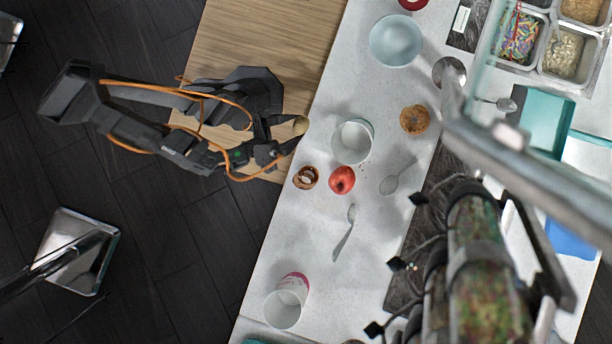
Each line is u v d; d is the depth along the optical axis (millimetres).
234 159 683
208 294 1739
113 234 1726
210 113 827
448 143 385
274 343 878
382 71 905
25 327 1735
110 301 1739
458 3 911
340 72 905
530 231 530
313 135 899
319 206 892
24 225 1755
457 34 907
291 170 895
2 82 1783
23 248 1750
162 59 1786
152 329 1733
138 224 1753
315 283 884
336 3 993
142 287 1741
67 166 1765
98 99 607
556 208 295
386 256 886
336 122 900
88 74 614
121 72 1783
